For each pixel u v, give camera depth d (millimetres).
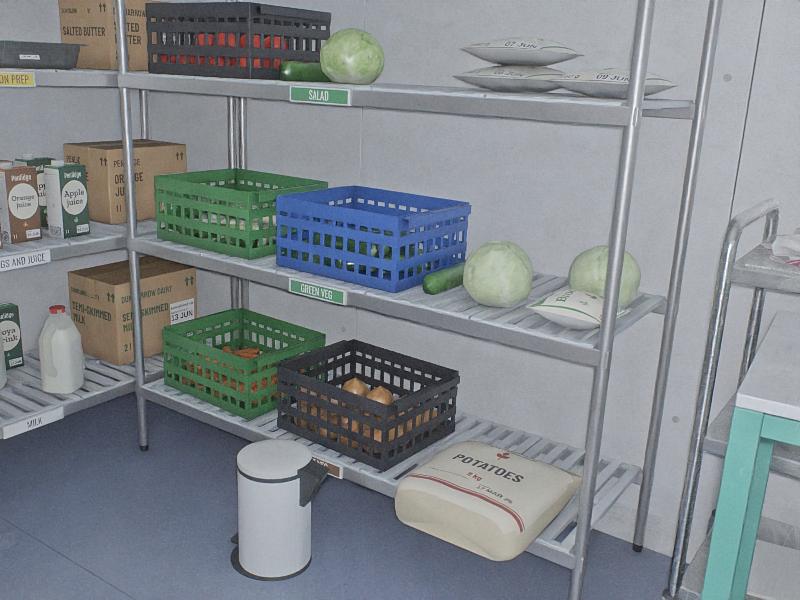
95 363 2461
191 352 2610
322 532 2012
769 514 1842
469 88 1919
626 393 1982
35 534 1951
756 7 1639
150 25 2021
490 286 1647
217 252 2063
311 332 2328
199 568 1848
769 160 1685
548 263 2029
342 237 1855
